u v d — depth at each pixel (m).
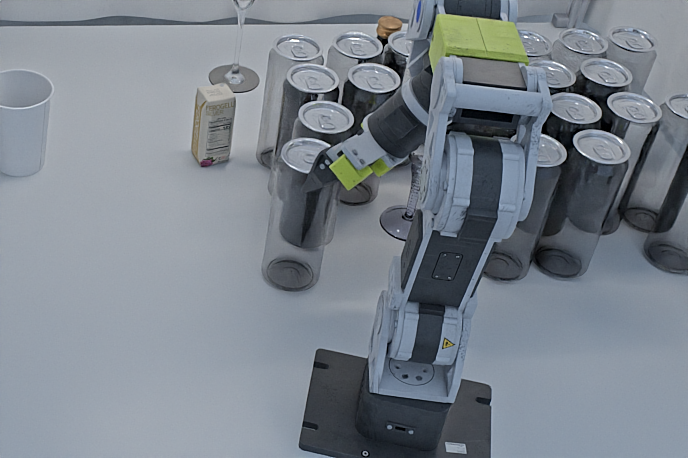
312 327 1.179
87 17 1.653
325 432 1.057
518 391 1.125
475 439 1.062
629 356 1.174
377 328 1.013
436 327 0.975
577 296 1.242
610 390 1.134
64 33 1.620
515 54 0.879
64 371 1.110
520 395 1.121
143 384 1.103
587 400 1.121
